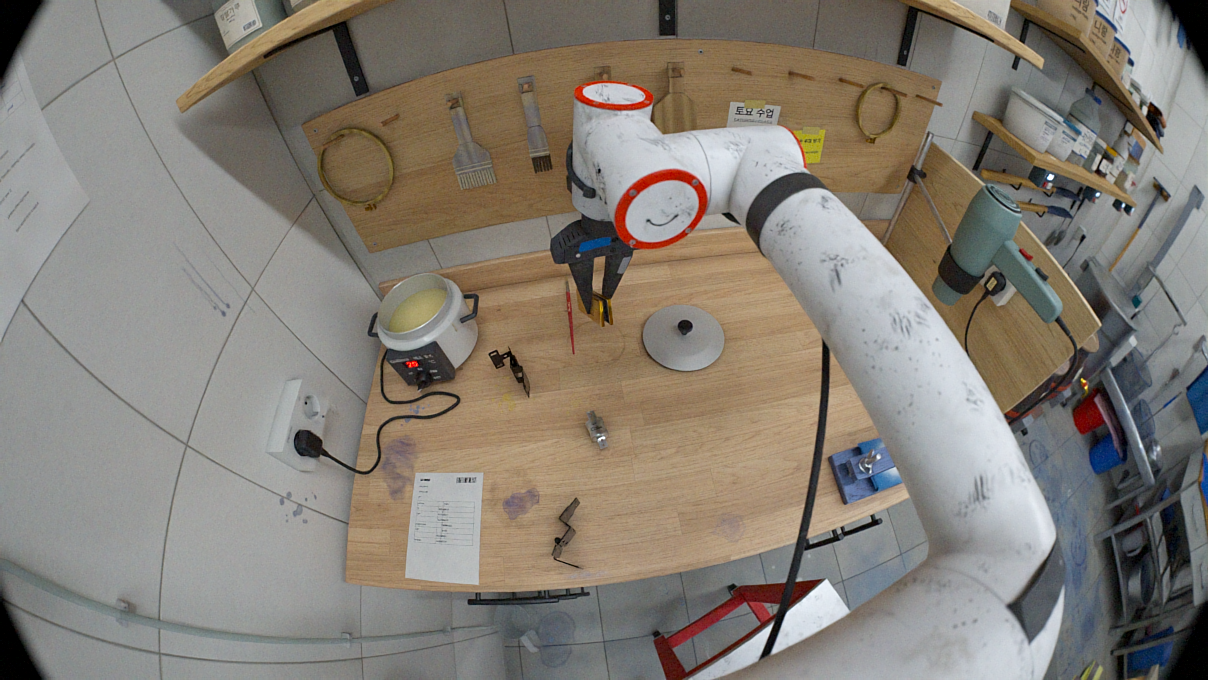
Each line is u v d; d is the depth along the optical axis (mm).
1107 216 741
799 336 677
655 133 293
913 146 598
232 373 349
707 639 1012
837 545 1143
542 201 662
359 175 544
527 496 540
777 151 270
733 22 439
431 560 479
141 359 202
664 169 256
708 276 787
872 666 86
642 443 580
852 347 200
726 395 617
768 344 672
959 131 566
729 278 779
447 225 668
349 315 662
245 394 368
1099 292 765
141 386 198
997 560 95
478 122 521
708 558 465
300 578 375
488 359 698
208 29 212
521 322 746
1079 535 763
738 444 564
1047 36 278
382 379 682
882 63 460
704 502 515
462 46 430
